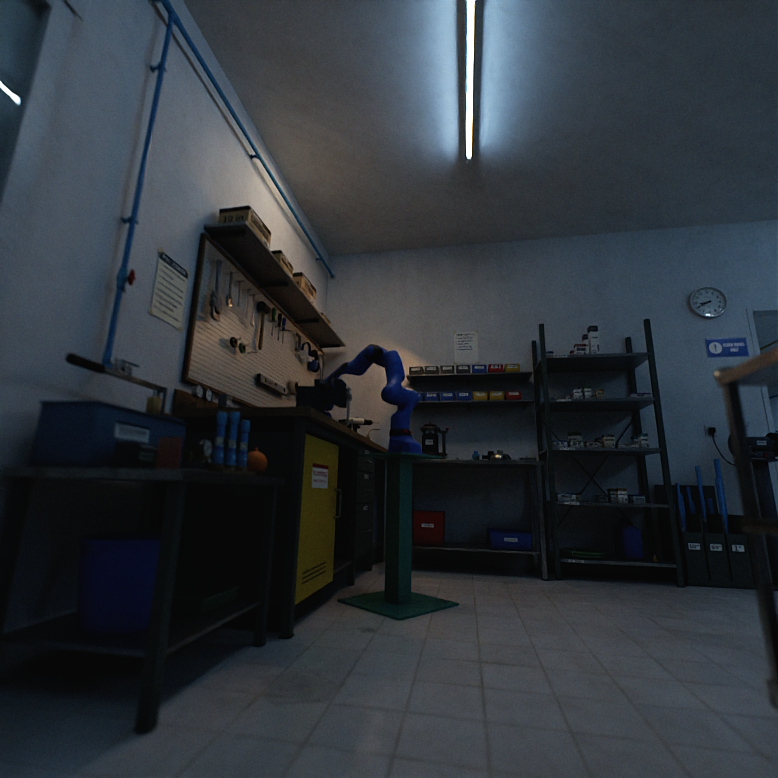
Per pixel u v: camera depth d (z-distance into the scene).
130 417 1.408
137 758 0.930
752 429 3.401
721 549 2.951
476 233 4.047
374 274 4.346
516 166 3.210
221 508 1.922
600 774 0.917
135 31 1.844
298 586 1.818
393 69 2.497
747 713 1.196
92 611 1.200
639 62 2.421
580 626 1.959
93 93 1.624
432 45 2.358
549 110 2.737
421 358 4.047
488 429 3.780
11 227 1.261
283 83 2.601
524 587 2.757
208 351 2.284
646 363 3.664
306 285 3.191
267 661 1.471
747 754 1.002
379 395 4.038
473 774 0.906
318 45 2.374
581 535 3.451
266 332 2.967
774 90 2.566
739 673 1.471
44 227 1.420
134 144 1.824
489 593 2.565
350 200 3.633
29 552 1.347
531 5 2.154
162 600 1.092
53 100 1.401
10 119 1.320
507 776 0.903
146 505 1.846
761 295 3.620
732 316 3.624
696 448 3.443
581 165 3.184
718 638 1.838
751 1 2.112
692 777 0.914
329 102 2.720
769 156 3.057
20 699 1.169
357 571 3.157
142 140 1.871
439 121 2.838
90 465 1.253
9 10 1.324
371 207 3.715
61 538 1.455
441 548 3.194
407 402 2.506
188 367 2.108
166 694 1.219
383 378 4.070
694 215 3.712
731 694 1.311
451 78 2.542
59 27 1.428
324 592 2.483
